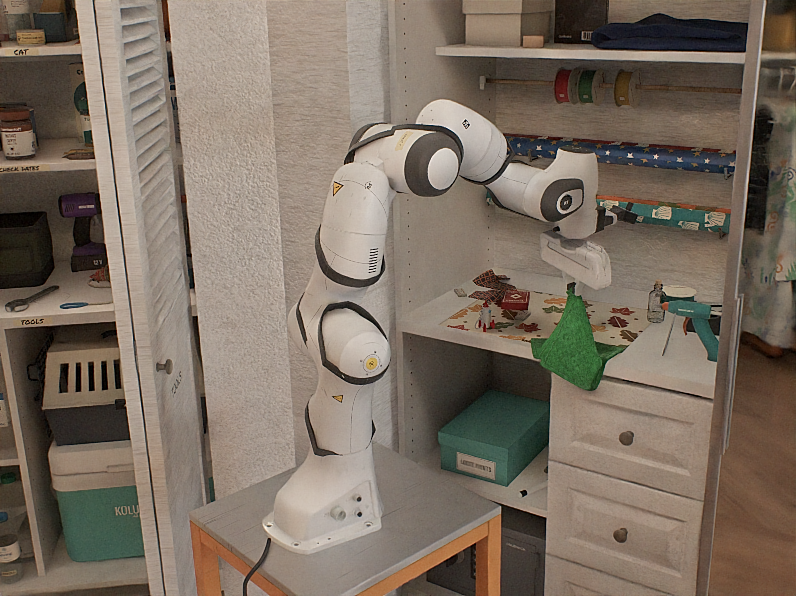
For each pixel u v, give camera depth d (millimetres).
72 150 2408
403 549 1573
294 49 1965
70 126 2702
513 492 2312
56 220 2779
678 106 2247
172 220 2106
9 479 2678
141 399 1891
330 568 1526
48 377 2534
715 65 2173
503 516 2394
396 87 2110
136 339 1808
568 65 2372
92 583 2612
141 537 2692
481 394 2723
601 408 2028
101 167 1696
